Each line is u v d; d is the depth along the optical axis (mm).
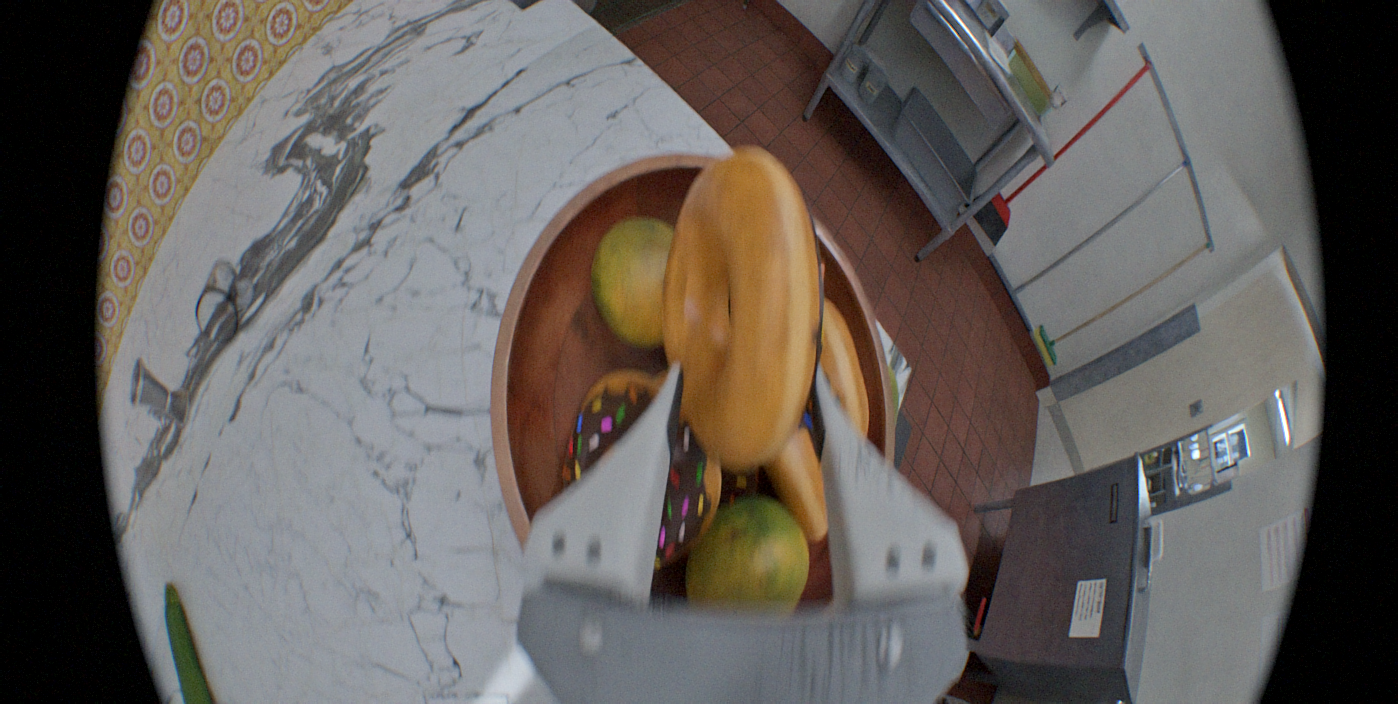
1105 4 645
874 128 1534
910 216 1882
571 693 59
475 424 257
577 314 264
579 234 249
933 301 1744
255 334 178
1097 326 1435
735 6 1973
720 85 1678
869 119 1542
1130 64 701
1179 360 952
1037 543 984
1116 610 518
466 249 290
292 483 172
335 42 284
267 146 214
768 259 113
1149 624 522
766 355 116
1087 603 639
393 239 266
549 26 396
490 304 286
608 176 246
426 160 297
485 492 246
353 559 185
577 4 1190
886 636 62
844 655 62
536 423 222
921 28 1099
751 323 116
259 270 191
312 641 142
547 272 230
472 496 241
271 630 119
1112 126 924
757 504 204
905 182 1969
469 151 316
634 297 220
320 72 266
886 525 89
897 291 1659
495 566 233
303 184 233
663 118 401
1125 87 759
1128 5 573
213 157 159
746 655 64
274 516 154
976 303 1908
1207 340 729
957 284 1878
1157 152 749
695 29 1771
